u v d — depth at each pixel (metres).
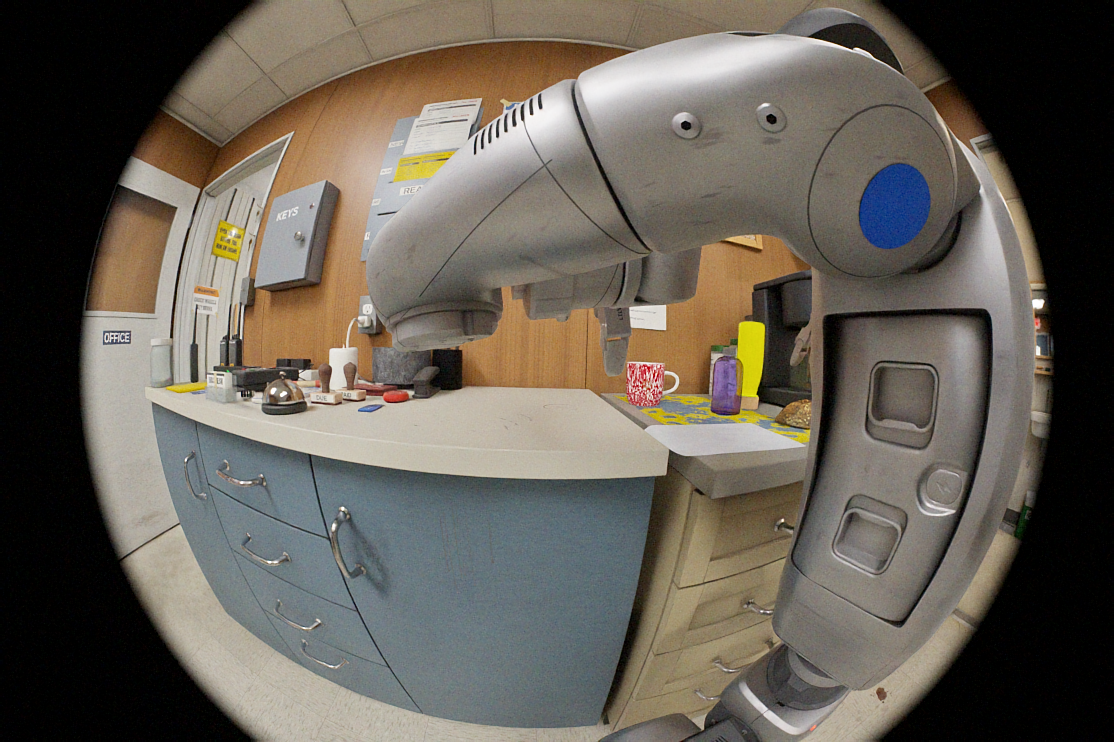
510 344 0.828
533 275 0.097
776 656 0.128
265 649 0.289
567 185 0.064
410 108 0.740
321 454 0.273
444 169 0.080
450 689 0.333
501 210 0.072
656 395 0.619
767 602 0.324
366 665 0.317
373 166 0.748
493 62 0.750
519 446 0.304
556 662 0.343
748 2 0.315
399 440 0.286
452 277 0.101
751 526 0.305
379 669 0.319
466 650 0.329
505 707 0.347
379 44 0.574
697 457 0.301
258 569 0.287
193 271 0.719
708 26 0.539
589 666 0.349
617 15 0.589
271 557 0.291
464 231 0.081
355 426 0.315
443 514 0.314
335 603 0.308
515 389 0.787
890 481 0.061
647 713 0.322
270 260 0.646
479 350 0.822
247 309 0.724
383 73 0.701
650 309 0.851
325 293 0.765
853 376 0.084
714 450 0.318
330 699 0.268
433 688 0.331
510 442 0.316
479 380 0.827
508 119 0.065
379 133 0.737
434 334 0.126
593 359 0.849
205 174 0.547
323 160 0.719
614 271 0.158
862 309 0.075
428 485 0.311
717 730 0.087
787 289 0.594
